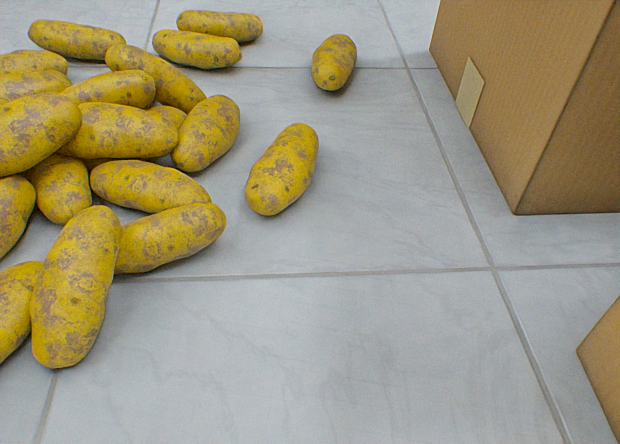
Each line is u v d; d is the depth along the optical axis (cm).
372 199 43.9
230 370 32.3
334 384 32.0
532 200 42.1
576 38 34.1
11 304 31.0
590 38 32.7
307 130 44.0
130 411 30.1
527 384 32.6
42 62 51.0
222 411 30.4
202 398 30.9
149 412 30.2
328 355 33.3
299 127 43.9
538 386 32.6
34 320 30.4
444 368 33.1
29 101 36.0
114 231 32.3
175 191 38.5
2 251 36.4
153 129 40.5
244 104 53.0
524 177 41.2
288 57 60.2
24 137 35.5
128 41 61.0
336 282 37.5
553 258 40.2
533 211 43.1
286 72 57.8
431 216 42.8
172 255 35.5
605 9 31.3
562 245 41.3
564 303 37.2
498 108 45.3
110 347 33.0
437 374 32.8
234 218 41.5
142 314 34.8
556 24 36.3
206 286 36.7
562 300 37.4
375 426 30.3
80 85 41.5
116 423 29.6
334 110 53.0
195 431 29.5
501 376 32.9
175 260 38.2
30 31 54.9
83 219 31.9
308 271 38.1
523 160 41.3
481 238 41.4
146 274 37.2
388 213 42.8
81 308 30.4
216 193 43.5
